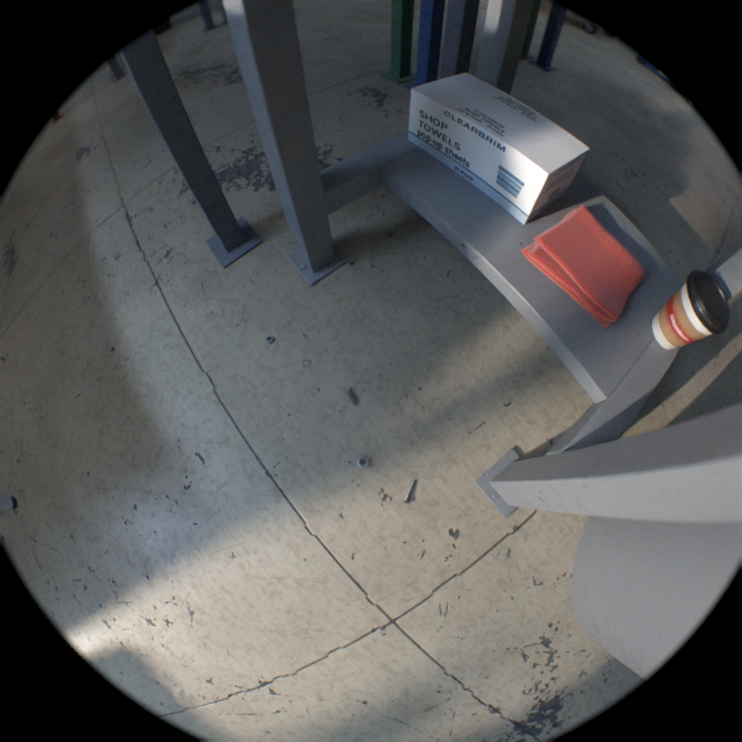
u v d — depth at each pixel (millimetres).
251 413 586
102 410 585
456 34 473
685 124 944
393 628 485
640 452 212
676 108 995
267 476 557
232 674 447
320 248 597
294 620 488
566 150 387
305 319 630
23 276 697
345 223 687
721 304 314
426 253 666
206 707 412
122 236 703
